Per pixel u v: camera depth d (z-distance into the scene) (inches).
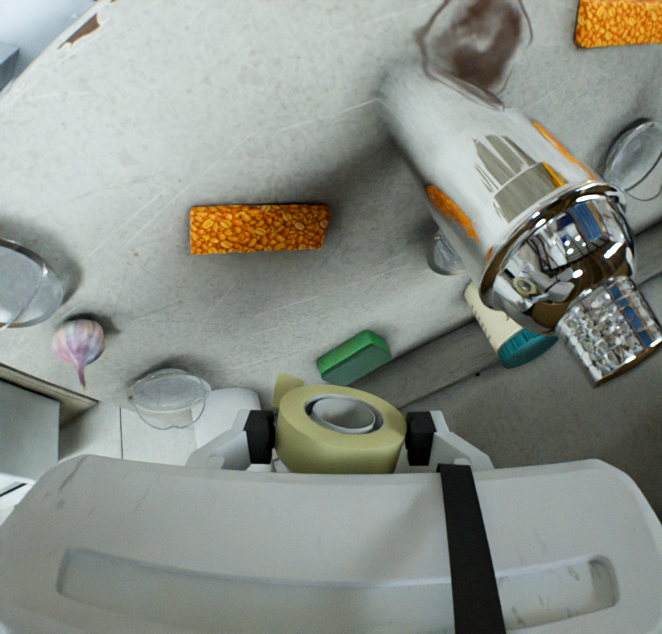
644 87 11.31
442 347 24.26
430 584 3.07
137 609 2.69
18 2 21.83
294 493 4.08
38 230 9.70
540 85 10.69
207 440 20.03
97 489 3.90
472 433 22.16
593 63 10.14
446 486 4.03
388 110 9.24
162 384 19.16
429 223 15.22
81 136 8.09
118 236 11.10
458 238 7.13
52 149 8.00
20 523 3.05
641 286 21.10
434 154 7.31
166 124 8.78
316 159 11.24
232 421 20.52
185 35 7.09
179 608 2.78
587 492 3.78
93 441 34.68
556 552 3.12
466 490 3.94
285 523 3.69
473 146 6.50
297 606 2.90
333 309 18.32
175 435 30.81
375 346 20.30
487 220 6.17
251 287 15.25
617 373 5.04
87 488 3.89
